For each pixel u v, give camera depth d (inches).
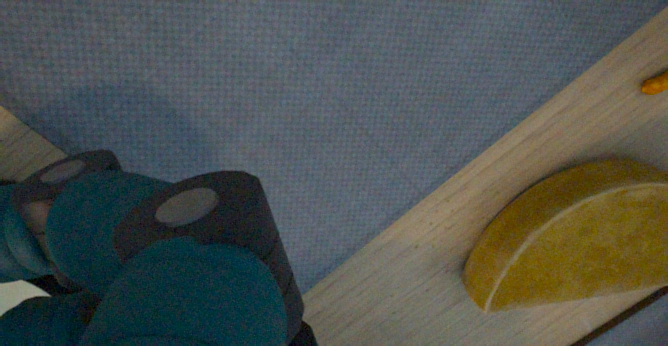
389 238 11.14
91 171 3.30
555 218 10.39
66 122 8.28
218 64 8.39
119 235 2.42
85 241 2.76
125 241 2.35
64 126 8.31
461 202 11.12
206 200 2.45
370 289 11.70
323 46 8.63
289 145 9.33
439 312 12.54
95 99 8.22
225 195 2.50
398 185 10.26
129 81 8.20
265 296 2.14
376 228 10.63
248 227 2.31
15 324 3.84
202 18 8.01
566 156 11.16
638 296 13.94
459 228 11.44
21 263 3.38
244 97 8.74
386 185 10.20
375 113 9.41
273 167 9.47
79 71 7.97
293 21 8.33
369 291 11.73
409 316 12.38
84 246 2.77
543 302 11.34
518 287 10.97
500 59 9.46
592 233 10.76
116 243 2.36
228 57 8.37
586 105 10.66
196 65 8.32
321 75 8.86
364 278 11.51
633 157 11.60
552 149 10.99
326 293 11.47
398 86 9.27
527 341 13.79
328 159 9.64
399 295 11.99
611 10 9.50
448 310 12.58
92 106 8.26
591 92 10.54
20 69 7.78
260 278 2.20
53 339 3.72
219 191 2.55
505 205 11.43
